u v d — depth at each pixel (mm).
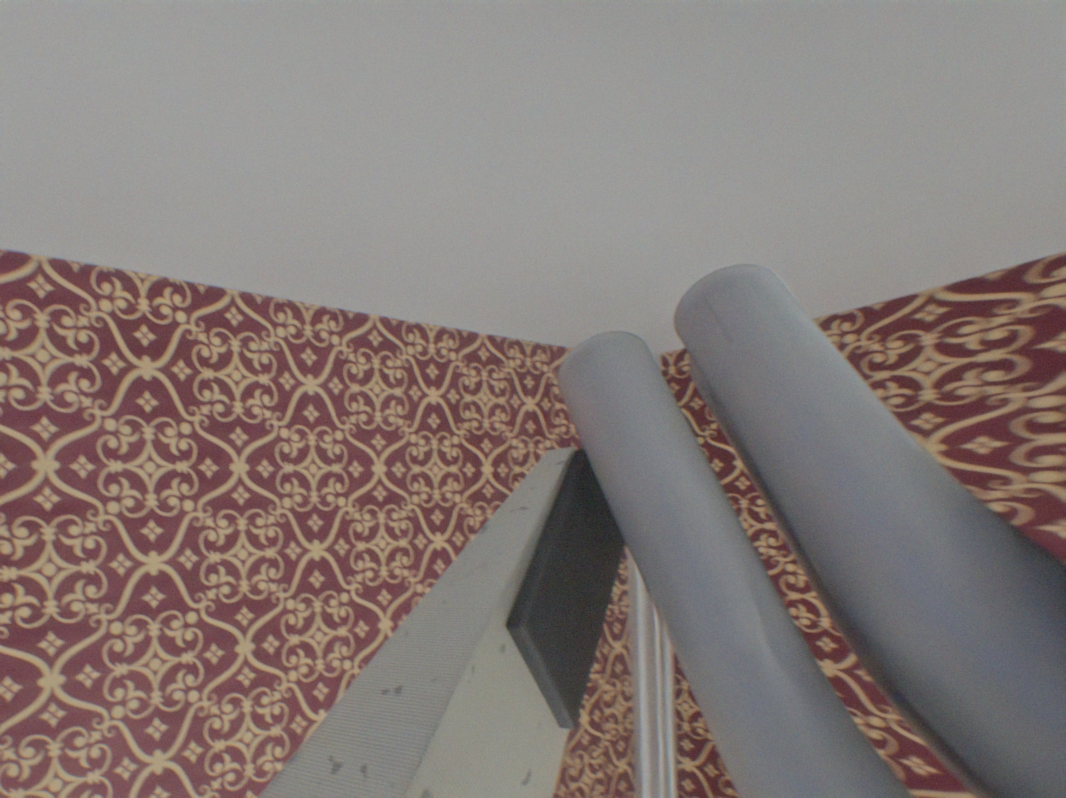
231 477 572
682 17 276
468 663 60
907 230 521
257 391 589
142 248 485
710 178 406
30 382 484
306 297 606
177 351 548
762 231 491
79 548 500
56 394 494
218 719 558
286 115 328
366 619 649
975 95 374
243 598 575
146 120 328
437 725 55
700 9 274
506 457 772
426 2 256
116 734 511
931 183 454
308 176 390
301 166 378
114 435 517
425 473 700
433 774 54
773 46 301
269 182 395
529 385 798
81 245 476
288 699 597
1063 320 629
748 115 345
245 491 579
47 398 491
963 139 411
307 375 620
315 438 622
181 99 312
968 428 654
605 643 866
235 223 449
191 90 305
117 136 341
